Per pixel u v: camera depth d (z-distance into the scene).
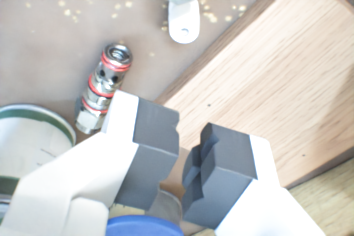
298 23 0.283
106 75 0.312
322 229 0.425
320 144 0.388
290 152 0.397
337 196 0.429
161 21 0.304
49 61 0.332
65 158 0.066
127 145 0.075
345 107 0.349
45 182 0.060
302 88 0.331
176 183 0.473
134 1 0.291
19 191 0.057
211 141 0.090
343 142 0.386
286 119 0.360
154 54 0.328
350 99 0.341
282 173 0.425
